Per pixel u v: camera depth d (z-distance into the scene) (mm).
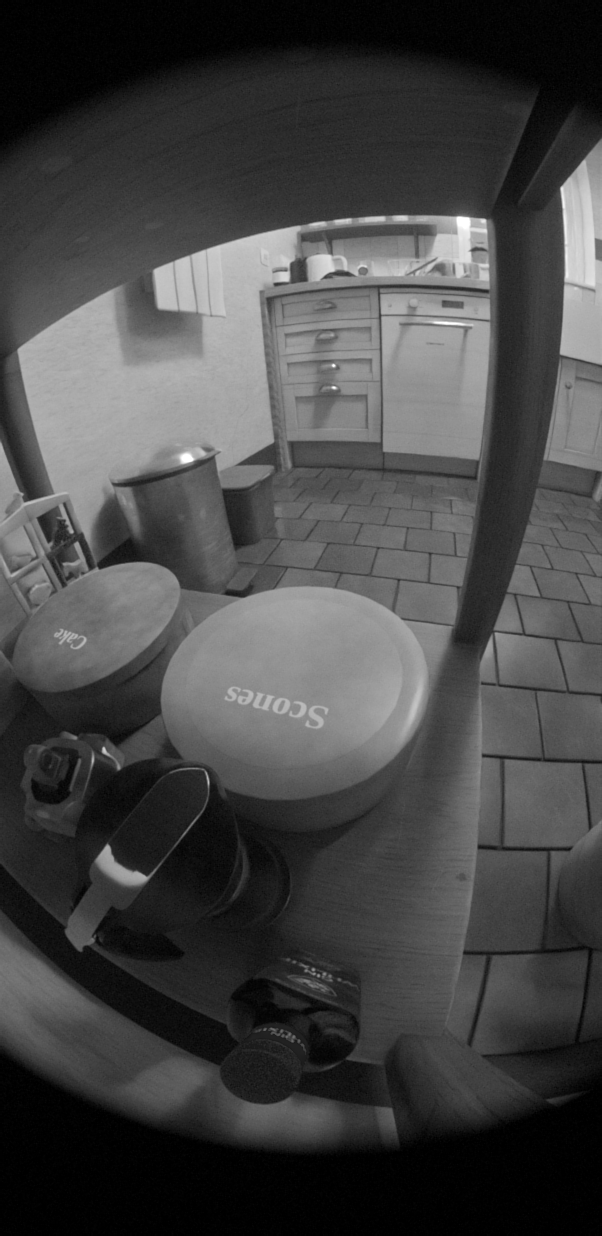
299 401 1447
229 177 96
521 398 209
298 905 182
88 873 95
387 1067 77
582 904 217
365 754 198
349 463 1640
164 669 316
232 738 210
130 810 118
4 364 298
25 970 94
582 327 858
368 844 219
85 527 667
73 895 86
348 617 301
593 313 799
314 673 253
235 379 1136
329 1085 85
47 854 188
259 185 110
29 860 178
